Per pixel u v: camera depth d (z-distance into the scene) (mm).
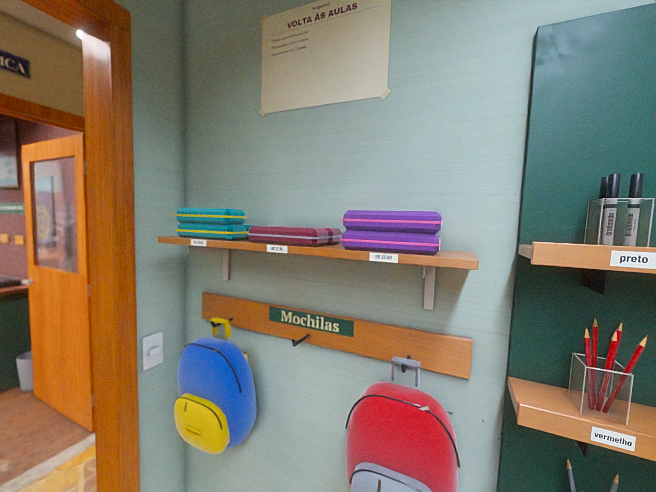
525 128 668
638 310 591
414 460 651
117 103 884
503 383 717
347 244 654
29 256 2403
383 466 687
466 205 728
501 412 723
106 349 956
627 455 612
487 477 744
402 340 794
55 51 1690
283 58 916
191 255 1137
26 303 2666
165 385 1109
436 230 584
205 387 910
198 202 1105
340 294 884
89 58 902
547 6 639
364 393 746
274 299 986
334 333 877
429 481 647
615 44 582
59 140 2077
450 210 744
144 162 983
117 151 893
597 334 593
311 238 690
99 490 1024
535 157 647
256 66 961
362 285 853
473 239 726
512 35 668
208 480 1171
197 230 846
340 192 865
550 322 654
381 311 834
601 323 617
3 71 1507
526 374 679
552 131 632
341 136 853
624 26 575
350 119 839
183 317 1163
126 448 975
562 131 625
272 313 968
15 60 1542
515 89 672
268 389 1019
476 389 743
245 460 1083
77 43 1745
